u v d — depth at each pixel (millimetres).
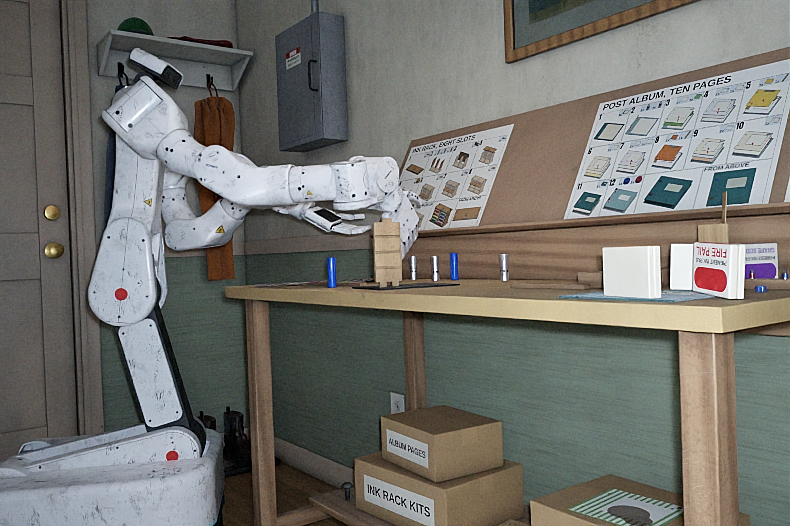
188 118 3040
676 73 1449
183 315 3018
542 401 1779
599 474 1644
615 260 893
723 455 781
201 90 3077
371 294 1238
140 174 1727
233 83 3126
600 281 1122
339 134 2436
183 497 1575
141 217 1711
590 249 1404
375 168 1447
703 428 786
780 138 1160
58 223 2749
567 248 1450
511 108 1827
